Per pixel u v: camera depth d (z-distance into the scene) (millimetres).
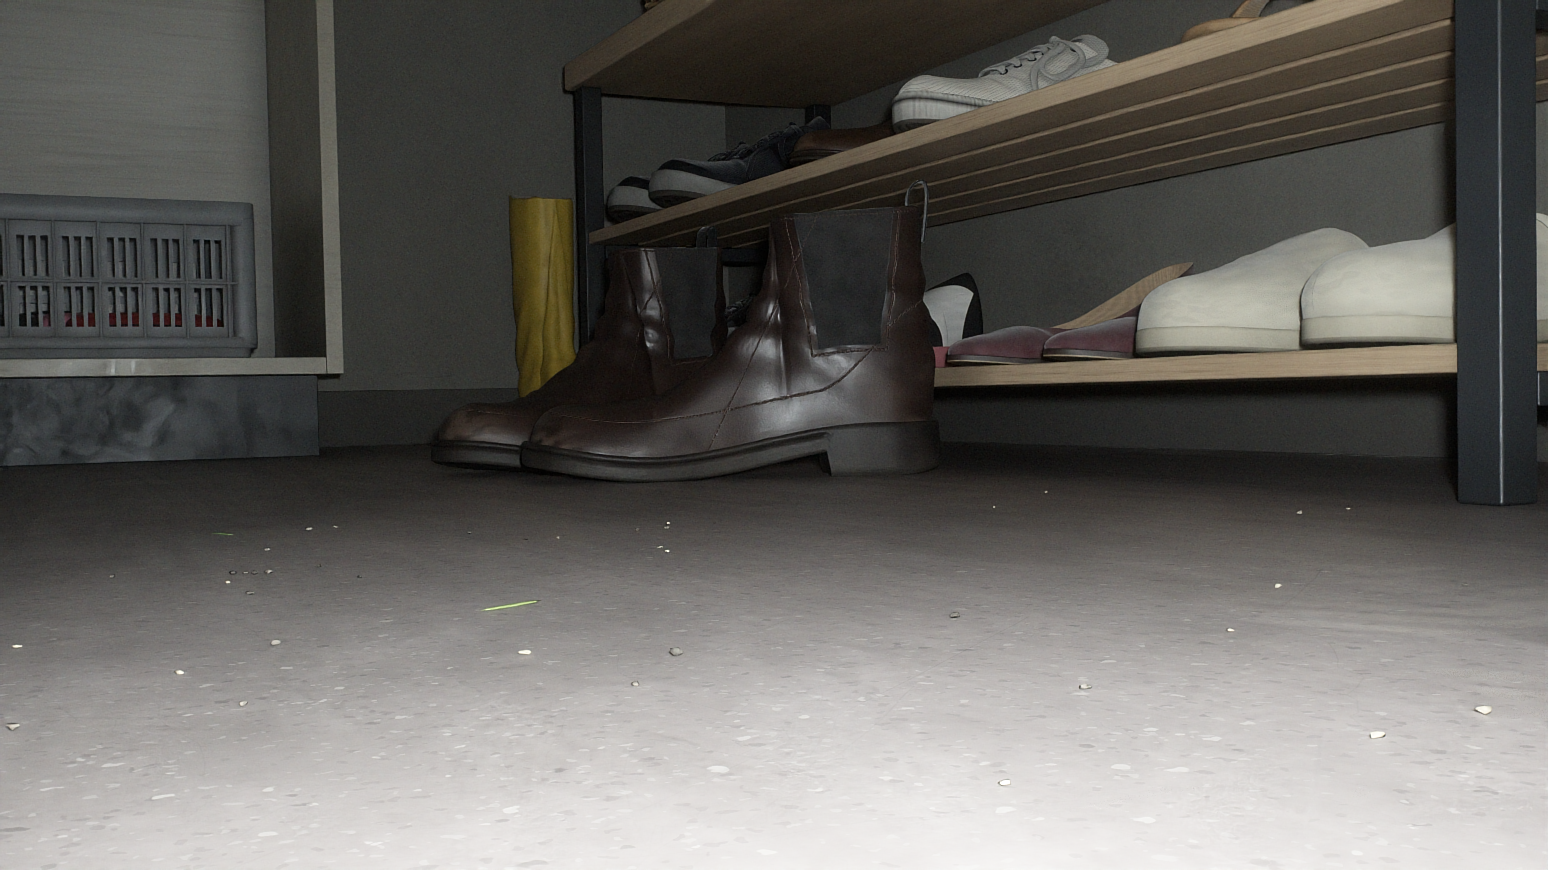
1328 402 1226
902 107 1173
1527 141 686
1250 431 1306
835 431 1042
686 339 1269
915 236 1057
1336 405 1219
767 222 1609
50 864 188
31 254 1809
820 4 1440
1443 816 197
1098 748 238
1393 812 200
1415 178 1147
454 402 2096
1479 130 688
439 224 2086
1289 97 969
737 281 2253
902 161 1204
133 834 201
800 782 221
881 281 1042
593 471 1010
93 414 1579
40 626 396
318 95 1628
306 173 1713
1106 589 428
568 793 217
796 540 590
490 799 215
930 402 1069
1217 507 712
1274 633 346
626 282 1255
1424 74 905
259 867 185
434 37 2078
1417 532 574
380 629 379
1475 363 694
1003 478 984
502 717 271
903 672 307
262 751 248
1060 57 1223
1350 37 805
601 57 1699
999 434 1646
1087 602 402
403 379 2068
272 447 1659
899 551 542
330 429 2022
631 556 543
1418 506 695
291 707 283
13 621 406
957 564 497
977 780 220
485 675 312
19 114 1843
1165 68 882
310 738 257
